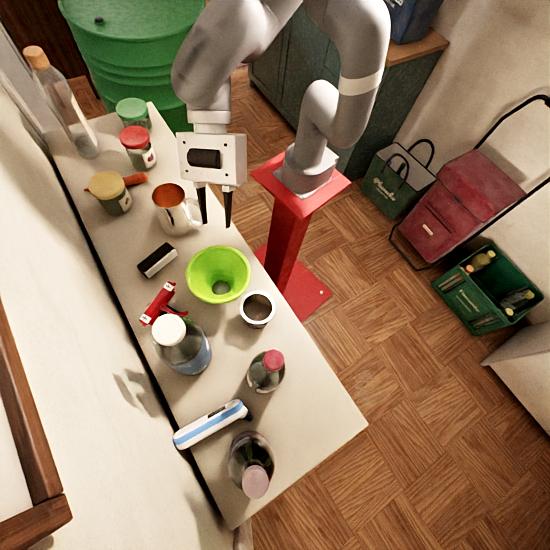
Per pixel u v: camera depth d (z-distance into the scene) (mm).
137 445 401
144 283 731
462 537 1326
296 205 850
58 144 881
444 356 1666
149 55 1209
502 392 1614
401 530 1316
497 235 1666
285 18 445
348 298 1754
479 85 1405
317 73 1719
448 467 1437
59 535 196
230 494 574
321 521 1302
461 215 1437
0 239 334
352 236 1935
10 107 746
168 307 702
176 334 441
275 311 735
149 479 379
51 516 174
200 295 629
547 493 1431
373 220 2004
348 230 1951
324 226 1945
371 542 1288
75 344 382
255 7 400
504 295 1734
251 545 670
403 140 1899
